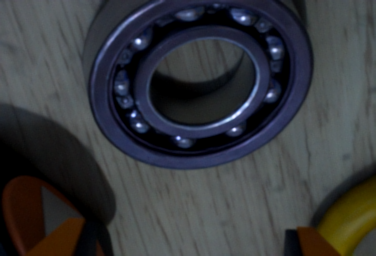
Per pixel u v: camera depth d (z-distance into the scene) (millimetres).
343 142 388
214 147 355
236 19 322
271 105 356
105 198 382
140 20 313
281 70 345
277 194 399
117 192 382
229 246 413
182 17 318
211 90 359
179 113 347
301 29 327
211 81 357
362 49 361
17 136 355
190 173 383
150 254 407
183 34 319
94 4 327
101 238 377
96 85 325
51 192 356
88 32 334
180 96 358
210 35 321
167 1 310
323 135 384
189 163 355
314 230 170
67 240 161
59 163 367
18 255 317
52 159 365
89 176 374
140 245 402
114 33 314
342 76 367
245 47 327
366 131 387
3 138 355
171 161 352
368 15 352
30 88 343
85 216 376
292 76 341
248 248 416
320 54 359
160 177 381
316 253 159
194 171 383
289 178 395
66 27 331
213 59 351
